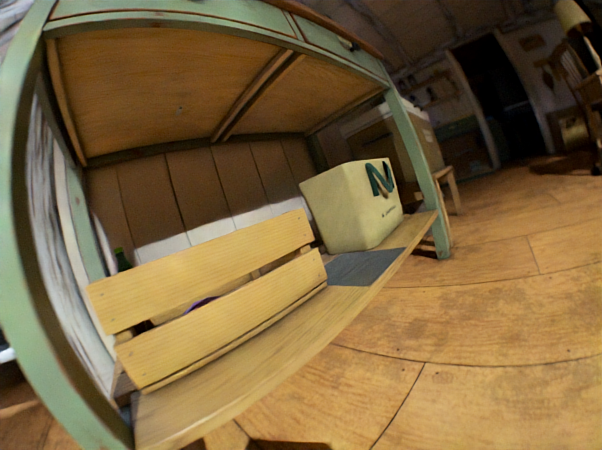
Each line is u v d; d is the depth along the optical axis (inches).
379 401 11.64
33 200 12.93
